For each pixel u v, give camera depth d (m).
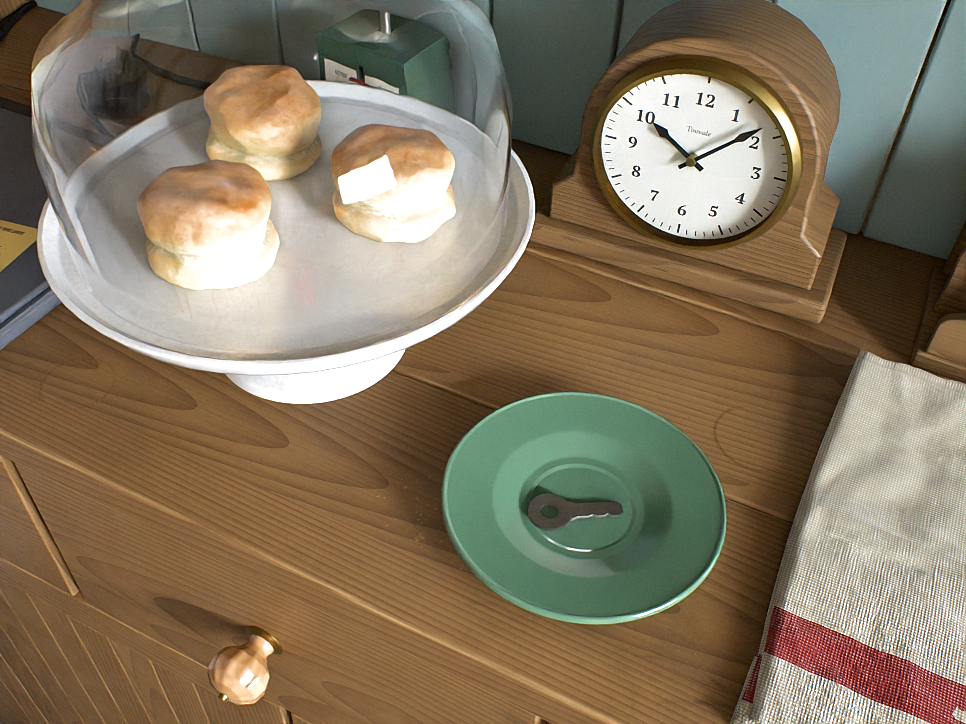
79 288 0.473
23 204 0.652
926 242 0.665
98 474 0.514
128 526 0.576
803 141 0.541
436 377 0.573
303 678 0.604
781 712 0.415
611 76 0.566
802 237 0.582
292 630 0.561
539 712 0.445
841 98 0.628
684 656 0.443
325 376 0.558
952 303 0.599
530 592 0.445
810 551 0.476
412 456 0.527
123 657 0.766
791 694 0.421
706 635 0.451
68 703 0.968
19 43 0.879
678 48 0.537
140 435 0.534
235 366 0.427
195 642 0.657
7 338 0.579
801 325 0.614
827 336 0.607
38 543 0.678
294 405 0.554
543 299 0.628
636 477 0.506
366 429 0.541
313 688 0.607
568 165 0.649
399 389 0.565
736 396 0.566
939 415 0.537
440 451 0.530
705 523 0.476
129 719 0.891
